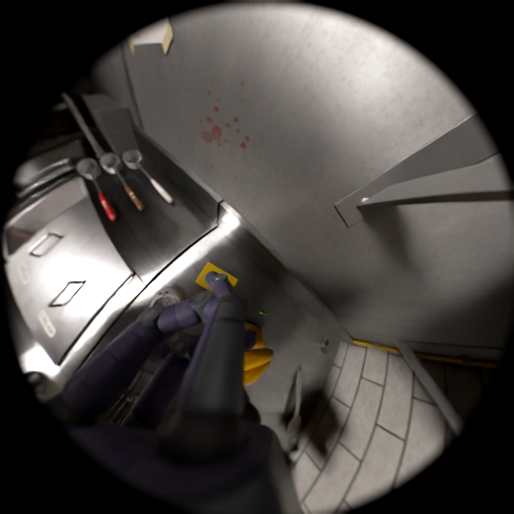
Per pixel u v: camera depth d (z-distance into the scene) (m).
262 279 0.301
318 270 0.192
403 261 0.074
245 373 0.138
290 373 0.248
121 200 0.140
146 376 0.093
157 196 0.200
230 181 0.152
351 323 0.255
